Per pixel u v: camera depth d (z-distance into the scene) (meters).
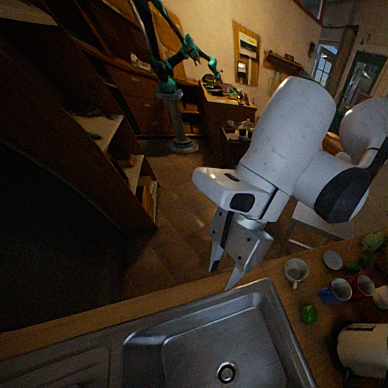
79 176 0.768
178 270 1.256
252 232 0.198
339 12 2.520
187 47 1.335
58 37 0.786
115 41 1.563
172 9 1.546
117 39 1.558
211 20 1.667
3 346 0.250
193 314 0.387
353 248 0.700
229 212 0.195
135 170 1.191
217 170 0.153
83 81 0.877
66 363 0.255
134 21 1.433
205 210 1.700
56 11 1.432
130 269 1.133
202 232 1.531
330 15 2.673
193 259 1.349
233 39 1.841
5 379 0.234
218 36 1.773
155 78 1.685
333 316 0.489
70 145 0.665
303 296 0.499
